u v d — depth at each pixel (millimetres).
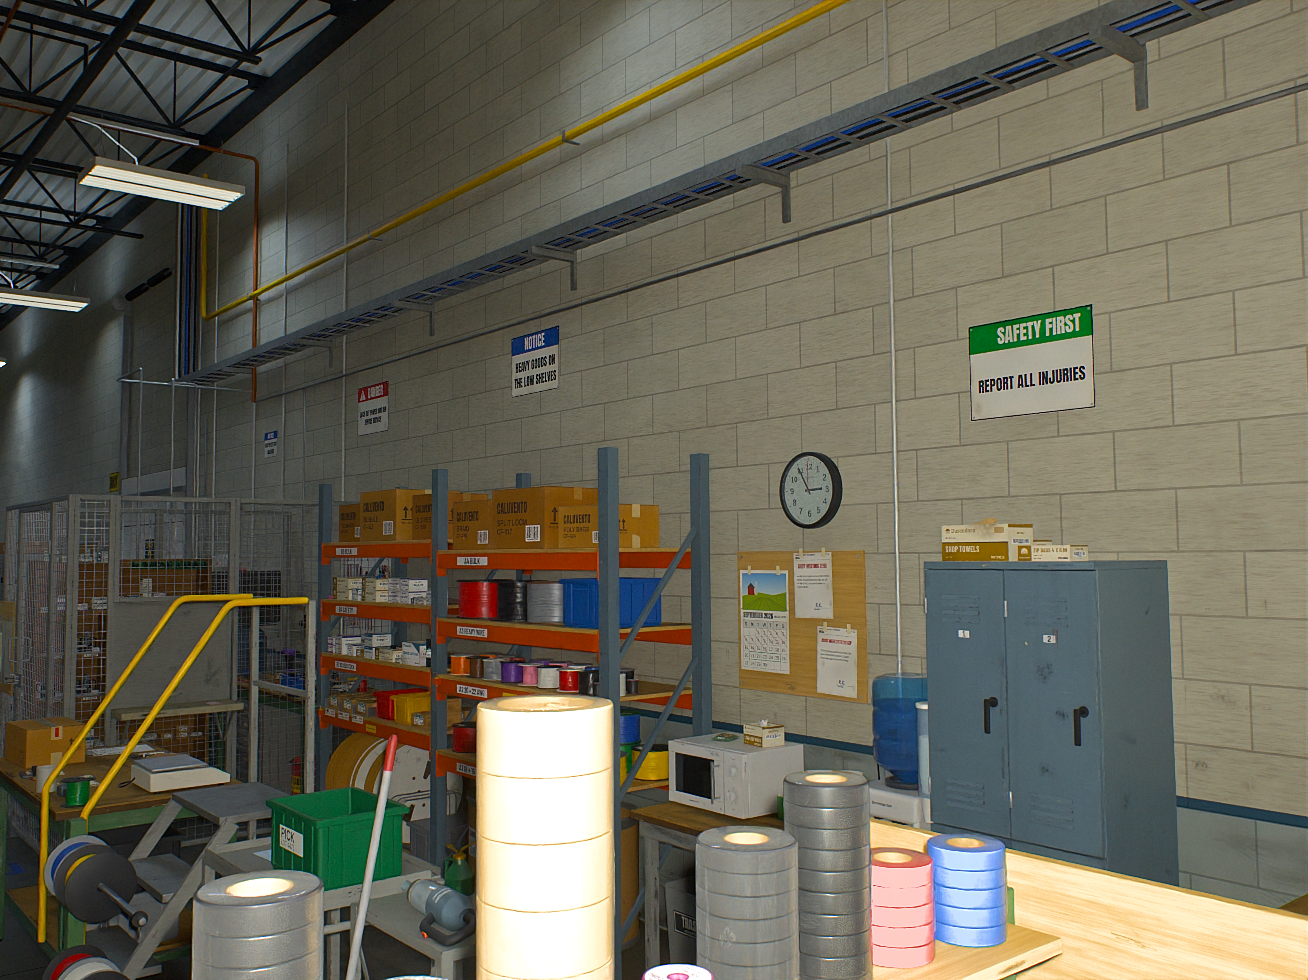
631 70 5924
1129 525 3733
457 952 2782
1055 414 3956
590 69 6213
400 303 7343
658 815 4605
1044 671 3418
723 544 5251
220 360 10784
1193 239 3602
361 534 6814
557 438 6337
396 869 3441
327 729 7157
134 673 6645
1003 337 4127
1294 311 3361
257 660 4594
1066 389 3924
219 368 9982
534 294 6572
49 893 5299
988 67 3901
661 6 5748
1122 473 3758
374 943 5313
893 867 1099
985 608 3586
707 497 5255
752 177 4869
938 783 3700
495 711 836
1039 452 3999
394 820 3439
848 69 4756
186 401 11267
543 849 817
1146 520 3689
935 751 3714
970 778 3607
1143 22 3589
